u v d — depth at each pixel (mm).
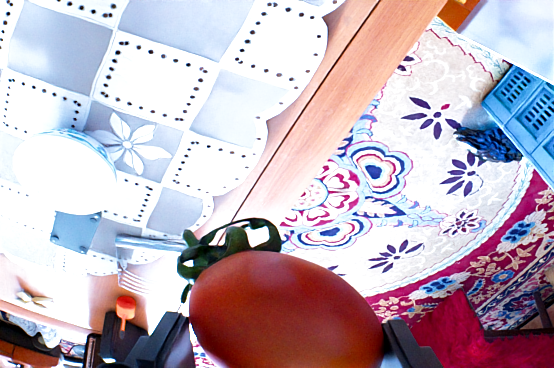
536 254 1587
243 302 119
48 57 398
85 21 388
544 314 1633
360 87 485
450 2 605
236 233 153
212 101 460
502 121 1031
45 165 438
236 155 504
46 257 553
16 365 1259
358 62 468
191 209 537
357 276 1463
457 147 1213
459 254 1489
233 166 512
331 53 458
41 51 392
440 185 1281
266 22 424
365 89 487
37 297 603
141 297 632
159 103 449
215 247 159
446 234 1412
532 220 1458
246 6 411
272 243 164
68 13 375
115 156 476
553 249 1593
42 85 411
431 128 1162
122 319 594
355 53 462
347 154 1162
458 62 1068
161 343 106
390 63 475
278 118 490
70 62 407
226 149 497
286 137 505
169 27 409
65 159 452
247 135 491
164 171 502
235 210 553
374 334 124
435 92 1103
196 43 422
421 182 1261
